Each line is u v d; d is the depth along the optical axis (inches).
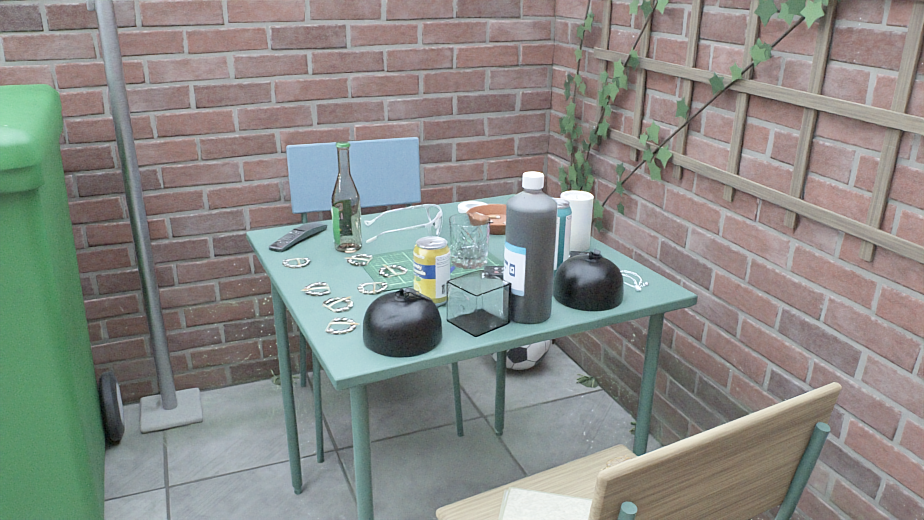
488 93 93.24
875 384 55.55
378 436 84.69
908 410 53.15
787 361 63.75
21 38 71.92
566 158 95.28
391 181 86.82
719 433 32.98
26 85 66.67
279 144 85.63
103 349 86.32
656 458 31.32
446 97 91.26
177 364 90.56
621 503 31.55
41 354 57.09
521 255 47.45
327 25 82.68
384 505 73.91
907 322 52.15
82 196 79.39
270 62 81.86
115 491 75.10
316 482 76.97
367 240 62.91
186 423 85.63
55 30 72.84
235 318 91.22
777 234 63.06
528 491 49.12
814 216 57.74
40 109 58.64
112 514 71.89
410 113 90.20
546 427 86.57
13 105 57.59
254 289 90.78
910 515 53.89
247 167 85.12
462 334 47.93
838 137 55.61
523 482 50.49
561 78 93.60
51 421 59.84
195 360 91.21
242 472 78.29
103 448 77.60
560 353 102.93
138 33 75.77
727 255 69.23
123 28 75.16
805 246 60.32
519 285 48.29
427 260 49.98
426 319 45.23
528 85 94.85
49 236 55.64
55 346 57.44
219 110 81.67
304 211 84.54
